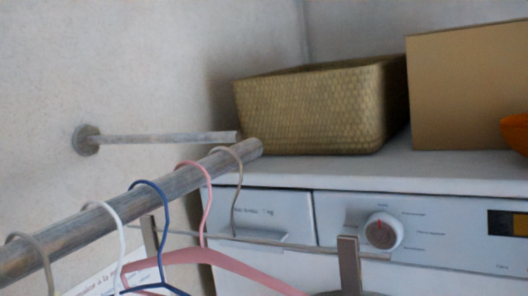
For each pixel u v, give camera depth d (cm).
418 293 60.1
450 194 54.6
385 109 73.5
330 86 68.8
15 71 55.2
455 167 58.1
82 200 63.3
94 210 32.9
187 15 83.0
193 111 84.4
